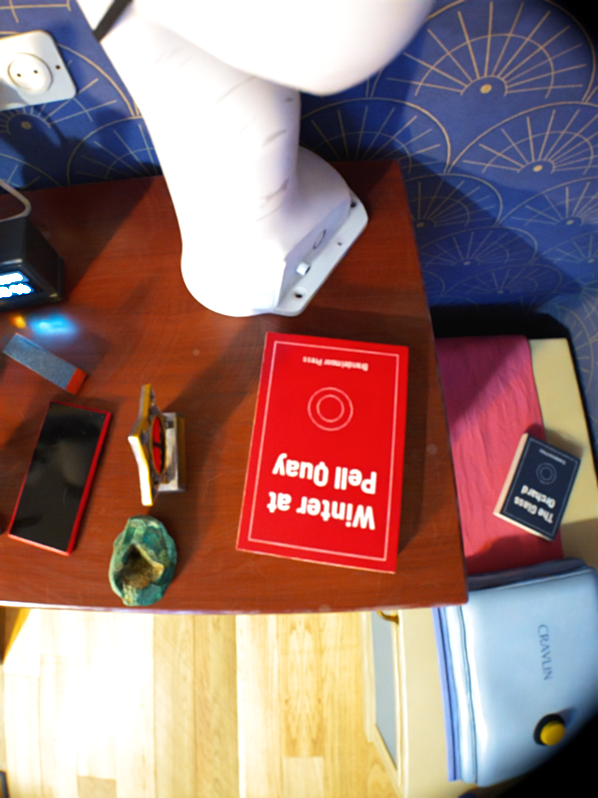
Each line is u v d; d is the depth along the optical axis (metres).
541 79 0.419
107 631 1.288
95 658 1.267
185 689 1.222
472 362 0.918
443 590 0.382
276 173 0.309
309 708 1.178
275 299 0.450
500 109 0.466
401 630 0.791
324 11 0.136
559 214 0.654
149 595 0.382
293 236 0.398
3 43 0.374
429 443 0.421
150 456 0.348
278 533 0.382
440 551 0.392
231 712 1.193
